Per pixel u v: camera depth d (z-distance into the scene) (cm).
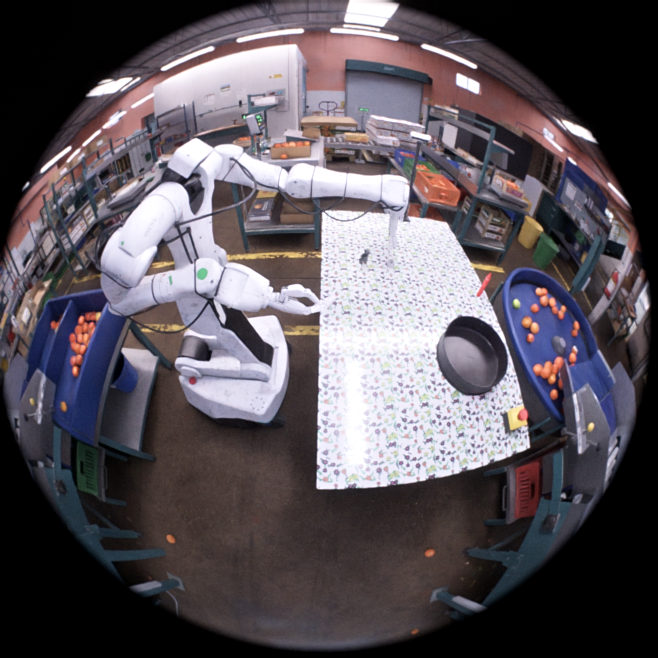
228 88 281.4
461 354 75.6
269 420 113.0
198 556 76.7
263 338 115.6
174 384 146.3
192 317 75.0
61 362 78.7
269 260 217.3
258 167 63.6
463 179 173.8
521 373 76.4
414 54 317.0
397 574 75.0
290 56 230.1
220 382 110.2
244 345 96.8
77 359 78.1
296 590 69.4
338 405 66.6
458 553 76.9
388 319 83.9
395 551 86.9
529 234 244.1
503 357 69.4
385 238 111.8
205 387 108.3
